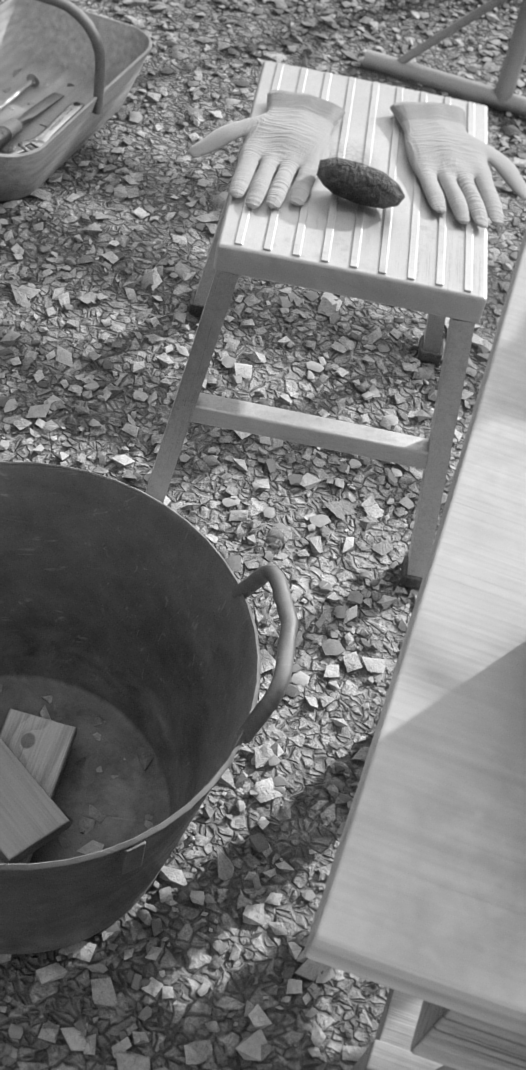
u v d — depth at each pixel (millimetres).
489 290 1824
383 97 1375
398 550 1507
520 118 2130
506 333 526
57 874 940
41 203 1841
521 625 434
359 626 1435
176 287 1755
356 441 1335
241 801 1280
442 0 2363
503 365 514
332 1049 1140
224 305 1235
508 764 400
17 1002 1138
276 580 1021
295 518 1519
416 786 392
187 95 2053
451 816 387
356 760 1329
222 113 2028
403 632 1436
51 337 1665
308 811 1287
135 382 1631
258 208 1223
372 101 1363
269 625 1421
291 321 1727
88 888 1000
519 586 444
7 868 908
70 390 1605
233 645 1094
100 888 1017
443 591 439
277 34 2213
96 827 1247
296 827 1275
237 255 1189
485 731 407
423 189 1259
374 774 393
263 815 1281
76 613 1264
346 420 1626
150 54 2128
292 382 1661
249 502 1528
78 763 1288
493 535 457
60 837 1234
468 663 422
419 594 447
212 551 1103
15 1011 1133
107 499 1152
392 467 1586
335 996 1170
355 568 1484
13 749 1247
